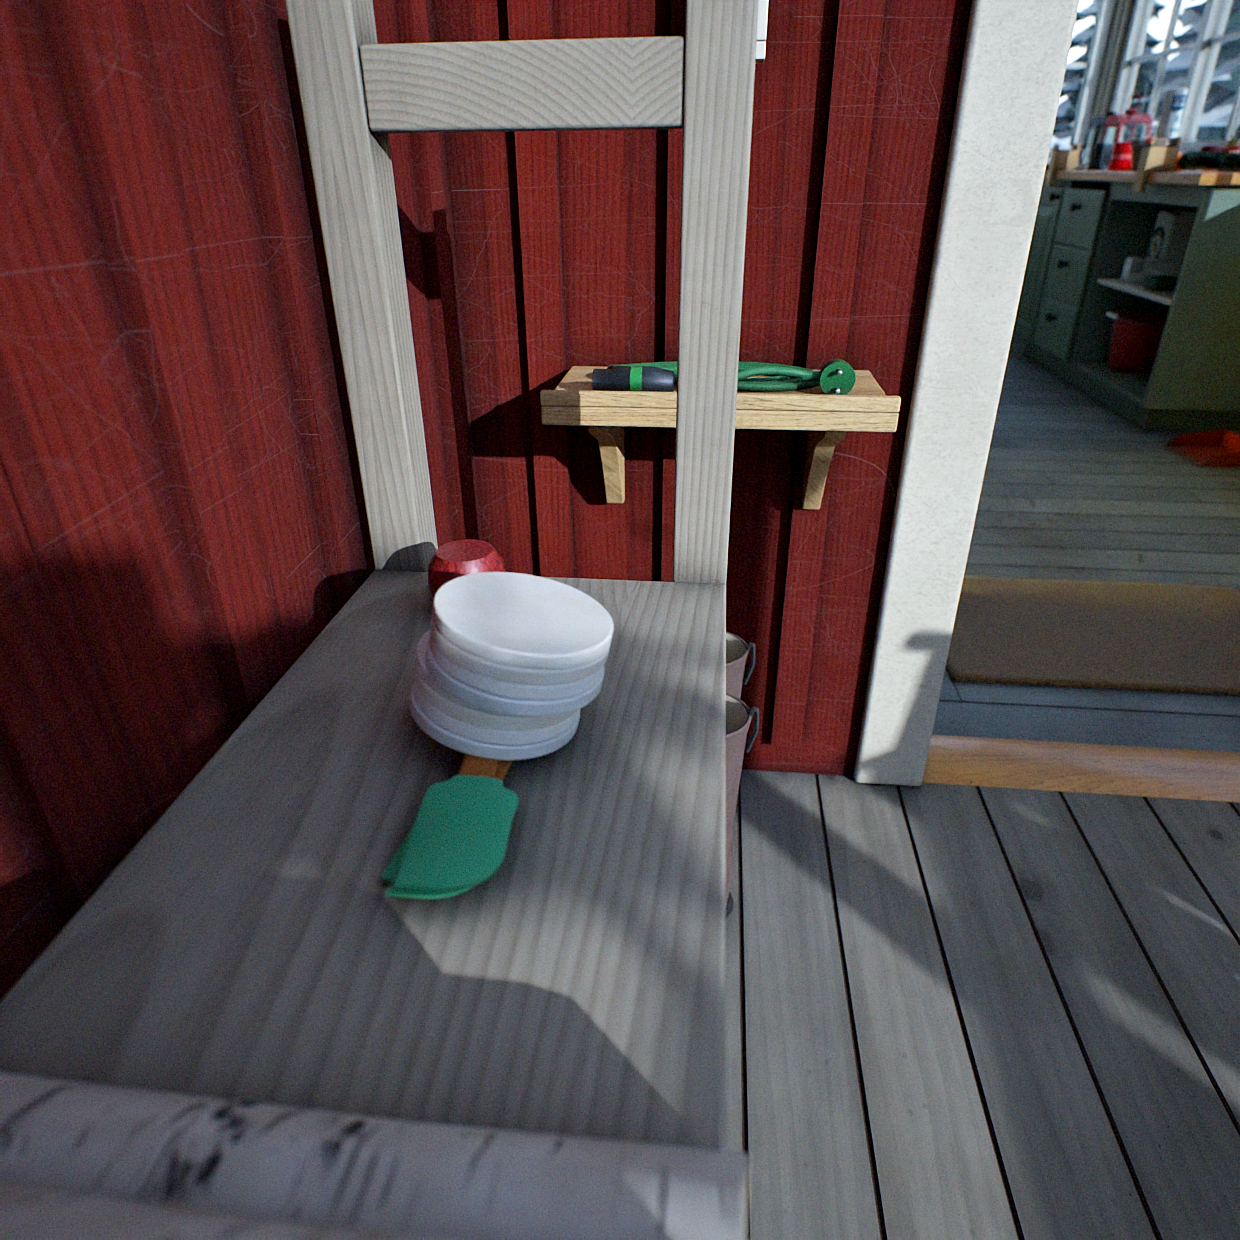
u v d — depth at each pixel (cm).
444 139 96.2
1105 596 182.7
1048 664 158.2
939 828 120.8
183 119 50.0
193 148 51.1
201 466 50.6
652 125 56.0
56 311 41.1
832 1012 94.8
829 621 119.2
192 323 49.2
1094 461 267.4
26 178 39.0
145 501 48.2
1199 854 115.8
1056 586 187.2
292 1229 20.8
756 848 117.6
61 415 41.7
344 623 65.0
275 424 62.0
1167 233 302.6
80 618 43.6
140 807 48.9
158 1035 34.2
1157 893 109.7
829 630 119.9
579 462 112.3
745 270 99.1
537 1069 32.8
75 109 41.0
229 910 39.9
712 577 70.6
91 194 42.8
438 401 98.2
